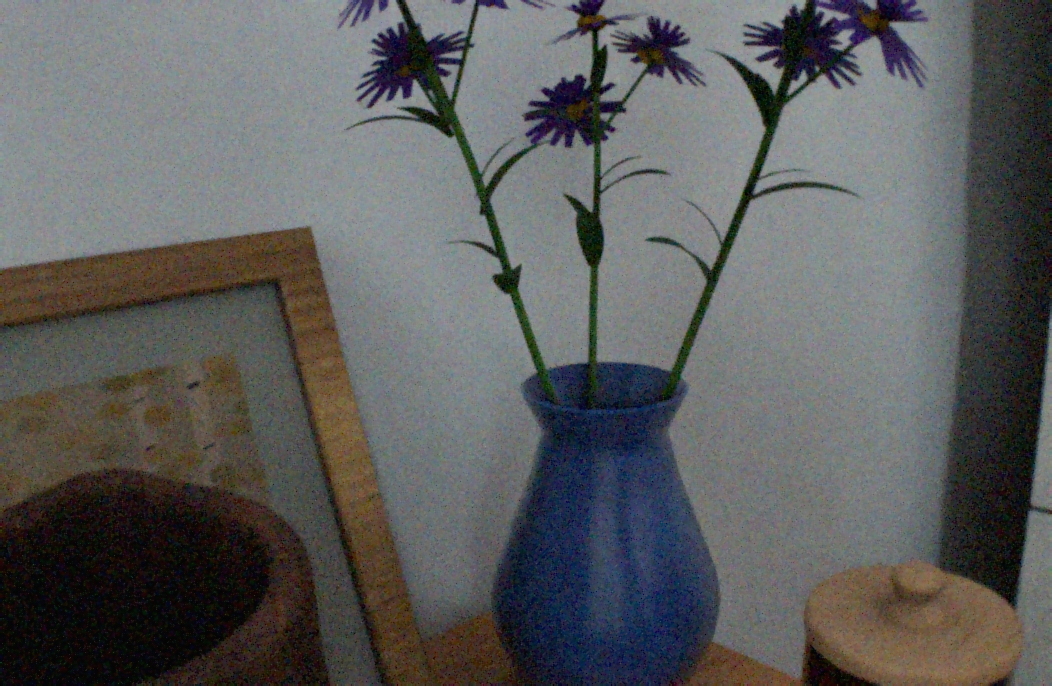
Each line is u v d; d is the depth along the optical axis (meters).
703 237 0.648
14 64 0.344
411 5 0.465
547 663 0.385
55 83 0.356
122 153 0.378
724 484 0.706
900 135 0.836
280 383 0.400
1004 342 1.098
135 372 0.362
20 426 0.330
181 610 0.266
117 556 0.267
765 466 0.743
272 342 0.402
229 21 0.402
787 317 0.736
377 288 0.473
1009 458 1.173
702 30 0.622
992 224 1.022
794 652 0.826
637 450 0.385
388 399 0.485
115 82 0.372
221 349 0.387
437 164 0.488
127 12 0.371
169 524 0.258
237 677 0.185
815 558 0.826
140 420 0.359
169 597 0.266
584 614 0.376
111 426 0.351
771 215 0.703
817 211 0.749
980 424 1.075
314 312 0.410
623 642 0.373
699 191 0.639
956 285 0.967
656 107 0.599
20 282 0.335
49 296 0.341
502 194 0.520
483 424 0.532
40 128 0.354
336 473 0.398
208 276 0.383
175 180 0.395
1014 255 1.086
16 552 0.241
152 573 0.266
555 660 0.382
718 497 0.703
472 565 0.540
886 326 0.861
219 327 0.389
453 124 0.355
